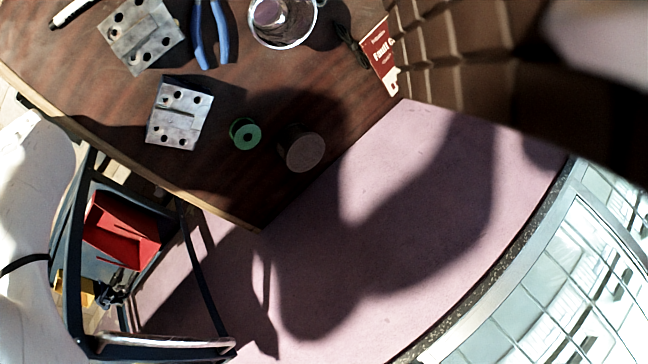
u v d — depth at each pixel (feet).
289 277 2.020
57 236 1.435
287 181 2.099
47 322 0.335
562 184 1.329
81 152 1.993
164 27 0.764
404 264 1.708
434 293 1.534
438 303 1.492
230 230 2.511
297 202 2.313
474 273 1.474
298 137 1.619
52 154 0.663
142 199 2.058
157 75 1.002
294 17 1.144
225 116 1.412
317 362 1.612
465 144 1.887
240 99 1.402
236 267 2.280
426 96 0.303
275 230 2.279
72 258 0.914
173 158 1.350
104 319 3.037
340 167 2.288
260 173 1.868
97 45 0.685
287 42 1.126
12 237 0.315
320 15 1.317
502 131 1.785
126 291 2.366
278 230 2.266
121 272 2.282
